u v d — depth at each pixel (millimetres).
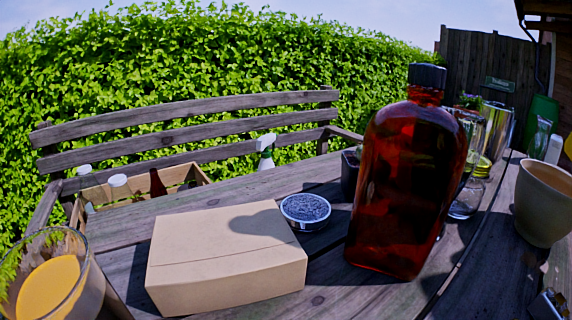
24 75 648
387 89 2430
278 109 1704
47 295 55
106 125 636
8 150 695
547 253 191
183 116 791
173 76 1237
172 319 171
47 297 54
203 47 1258
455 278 204
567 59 1351
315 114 1150
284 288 198
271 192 384
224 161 1592
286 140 1102
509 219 287
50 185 540
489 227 277
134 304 170
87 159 625
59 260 76
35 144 483
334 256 253
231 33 1297
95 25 818
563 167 1733
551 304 98
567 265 151
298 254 193
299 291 208
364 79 2229
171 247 189
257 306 190
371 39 2053
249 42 1378
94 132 616
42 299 52
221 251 191
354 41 1882
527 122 2005
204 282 162
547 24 1430
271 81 1664
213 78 1395
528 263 189
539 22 1536
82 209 547
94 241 236
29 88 696
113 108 1041
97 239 241
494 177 438
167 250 185
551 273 156
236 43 1422
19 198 802
